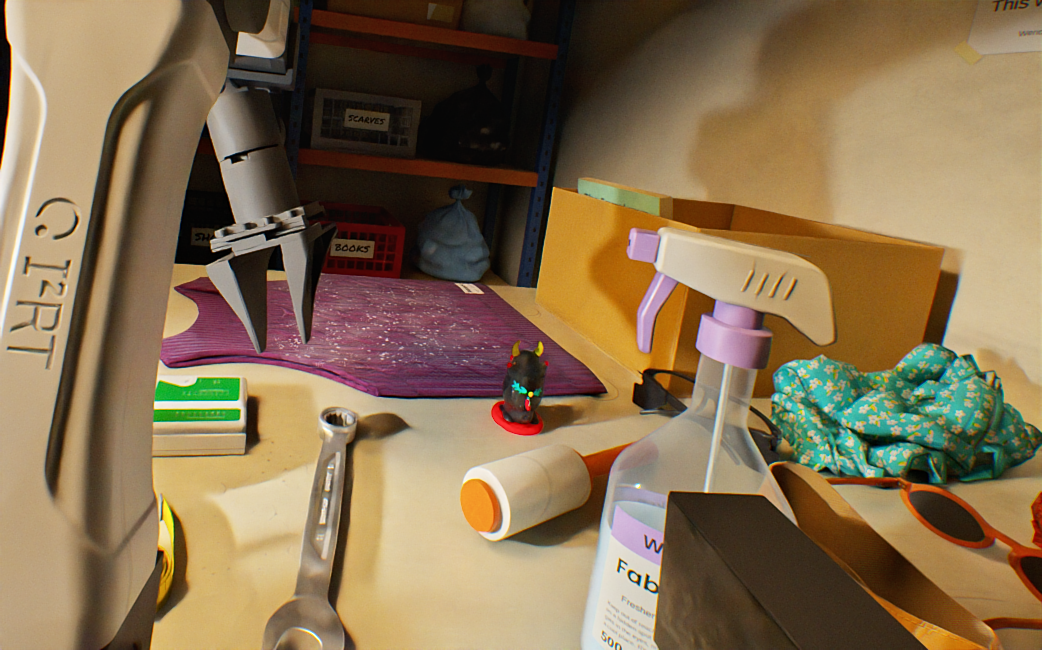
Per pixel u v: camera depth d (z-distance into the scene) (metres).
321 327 0.736
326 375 0.623
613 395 0.668
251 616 0.326
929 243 0.802
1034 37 0.707
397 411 0.574
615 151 1.594
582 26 1.848
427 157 2.021
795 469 0.413
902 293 0.728
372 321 0.779
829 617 0.192
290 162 1.748
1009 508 0.528
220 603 0.332
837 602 0.199
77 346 0.156
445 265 1.948
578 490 0.430
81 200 0.162
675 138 1.351
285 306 0.797
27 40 0.168
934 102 0.812
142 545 0.173
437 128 1.966
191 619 0.320
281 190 0.440
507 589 0.366
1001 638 0.374
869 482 0.494
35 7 0.170
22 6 0.170
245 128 0.431
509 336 0.783
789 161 1.038
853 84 0.933
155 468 0.444
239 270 0.428
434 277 2.014
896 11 0.876
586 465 0.451
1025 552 0.421
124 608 0.158
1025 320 0.692
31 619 0.142
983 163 0.748
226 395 0.517
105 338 0.158
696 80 1.299
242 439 0.471
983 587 0.419
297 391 0.591
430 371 0.642
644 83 1.491
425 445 0.519
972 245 0.752
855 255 0.702
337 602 0.342
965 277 0.756
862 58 0.922
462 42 1.770
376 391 0.592
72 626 0.143
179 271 0.944
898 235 0.843
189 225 1.755
